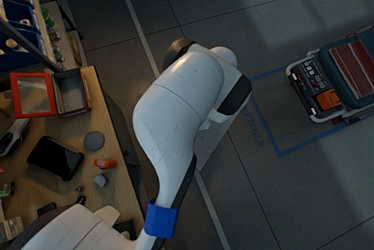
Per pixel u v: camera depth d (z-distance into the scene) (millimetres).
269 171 1864
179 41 398
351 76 1234
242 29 2246
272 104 2045
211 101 306
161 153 263
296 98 2093
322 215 1812
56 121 946
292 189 1844
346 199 1874
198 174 1789
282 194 1822
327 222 1801
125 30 2085
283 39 2272
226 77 383
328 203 1846
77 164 878
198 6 2264
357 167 1968
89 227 251
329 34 2364
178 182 266
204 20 2222
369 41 1360
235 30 2232
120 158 935
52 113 874
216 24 2226
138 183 1567
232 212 1737
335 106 1323
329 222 1803
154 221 250
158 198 267
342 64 1259
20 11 1070
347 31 2406
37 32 1075
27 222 830
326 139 2010
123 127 1507
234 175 1820
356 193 1899
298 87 1374
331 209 1835
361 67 1265
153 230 248
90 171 906
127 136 1535
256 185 1818
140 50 2043
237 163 1851
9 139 852
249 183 1816
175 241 1632
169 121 266
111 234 262
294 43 2274
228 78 383
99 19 2086
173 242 1629
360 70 1257
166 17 2180
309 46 2286
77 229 241
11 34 779
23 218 832
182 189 266
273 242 1709
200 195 1745
